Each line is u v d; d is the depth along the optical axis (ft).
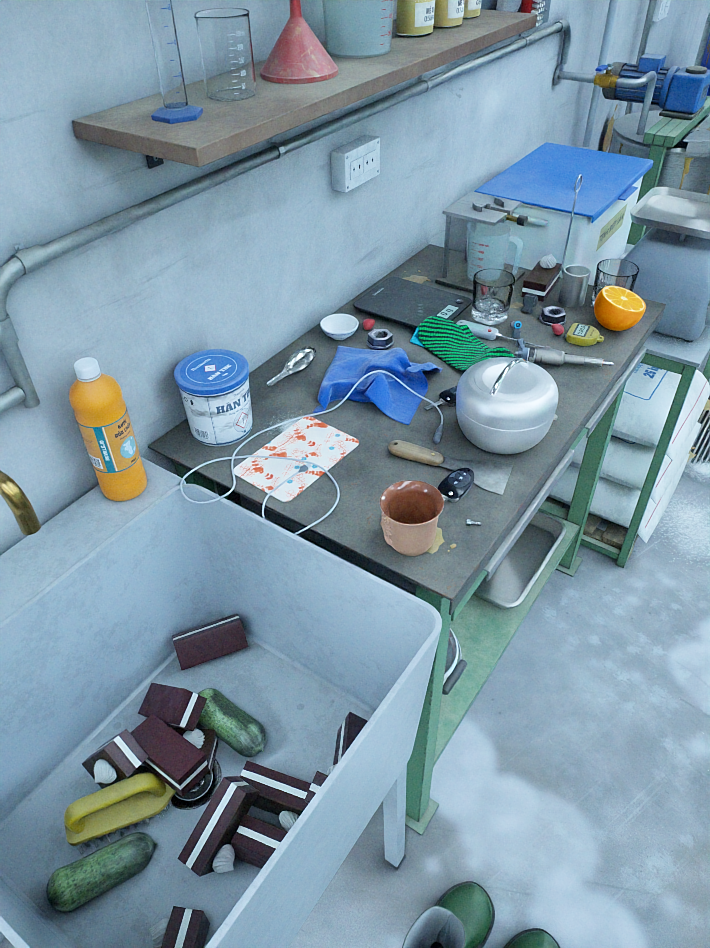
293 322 4.738
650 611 6.436
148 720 3.494
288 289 4.557
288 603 3.737
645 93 7.126
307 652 3.896
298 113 2.963
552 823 5.067
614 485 6.826
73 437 3.537
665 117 7.076
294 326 4.765
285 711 3.812
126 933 3.045
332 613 3.533
